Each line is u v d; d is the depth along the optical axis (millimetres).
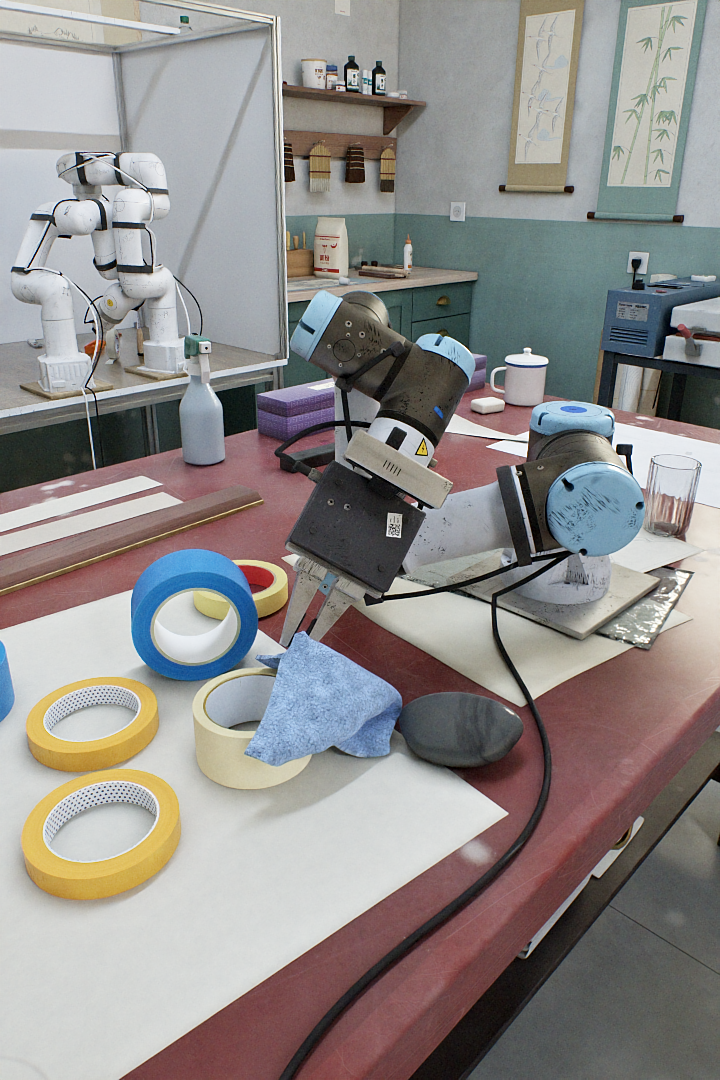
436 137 3839
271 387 2557
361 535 692
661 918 1482
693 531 1119
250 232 2502
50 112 2619
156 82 2617
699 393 3316
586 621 862
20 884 545
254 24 2224
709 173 3059
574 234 3497
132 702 721
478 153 3709
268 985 479
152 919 521
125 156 2133
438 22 3663
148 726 678
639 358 2711
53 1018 458
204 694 664
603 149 3309
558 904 590
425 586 955
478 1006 1087
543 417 855
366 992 476
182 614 887
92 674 778
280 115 2273
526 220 3635
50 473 3154
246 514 1157
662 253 3261
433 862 567
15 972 485
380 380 715
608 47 3184
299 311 3162
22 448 3043
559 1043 1264
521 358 1716
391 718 687
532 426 873
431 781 644
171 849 567
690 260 3194
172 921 519
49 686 758
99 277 2897
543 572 823
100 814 606
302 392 1521
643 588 934
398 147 4005
